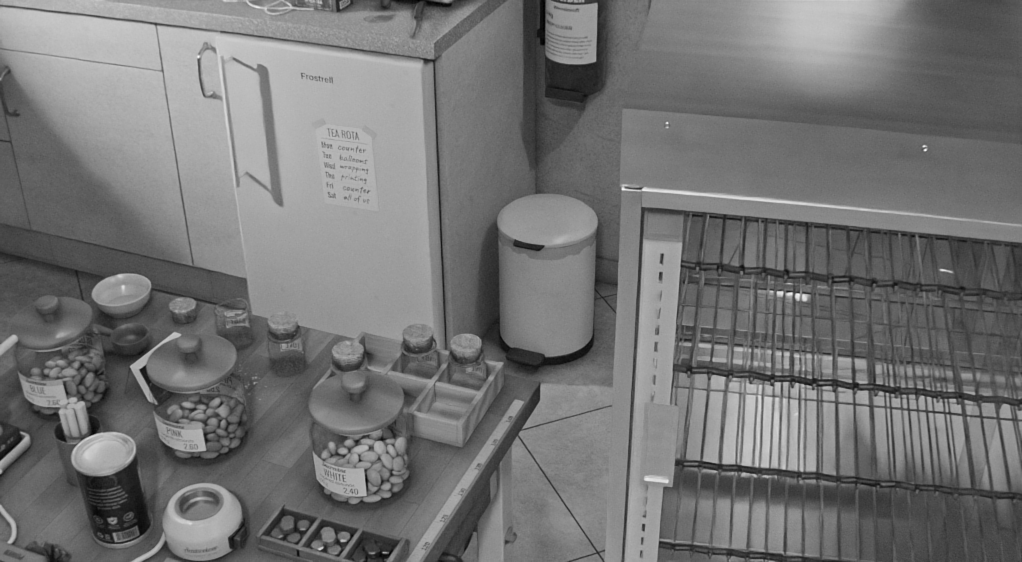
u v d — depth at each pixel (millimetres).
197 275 3483
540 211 3130
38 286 3586
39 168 3402
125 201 3343
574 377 3224
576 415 3099
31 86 3249
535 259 3092
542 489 2874
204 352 1531
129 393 1667
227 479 1526
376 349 1724
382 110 2832
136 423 1615
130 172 3279
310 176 3010
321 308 3227
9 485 1511
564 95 3126
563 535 2750
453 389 1622
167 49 3014
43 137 3332
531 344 3238
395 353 1716
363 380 1437
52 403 1596
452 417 1618
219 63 2930
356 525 1430
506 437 1603
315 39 2795
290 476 1532
